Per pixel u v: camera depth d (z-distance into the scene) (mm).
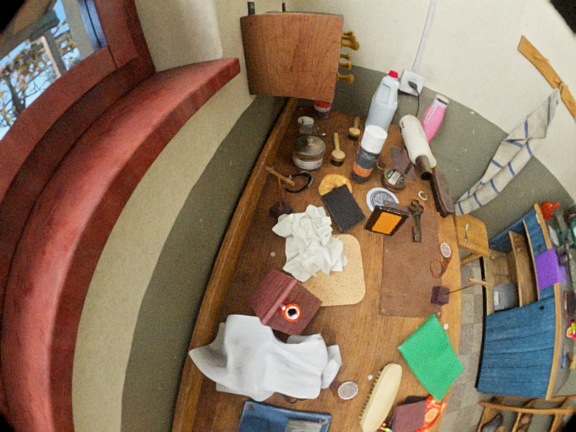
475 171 702
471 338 905
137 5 104
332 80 284
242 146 392
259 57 267
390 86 466
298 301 275
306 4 358
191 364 255
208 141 264
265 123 496
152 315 197
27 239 74
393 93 481
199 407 260
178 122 152
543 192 493
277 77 300
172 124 146
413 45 379
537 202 563
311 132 631
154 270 200
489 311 900
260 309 271
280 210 451
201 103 175
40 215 86
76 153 125
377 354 317
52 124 86
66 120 112
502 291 855
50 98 68
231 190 390
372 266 409
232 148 349
